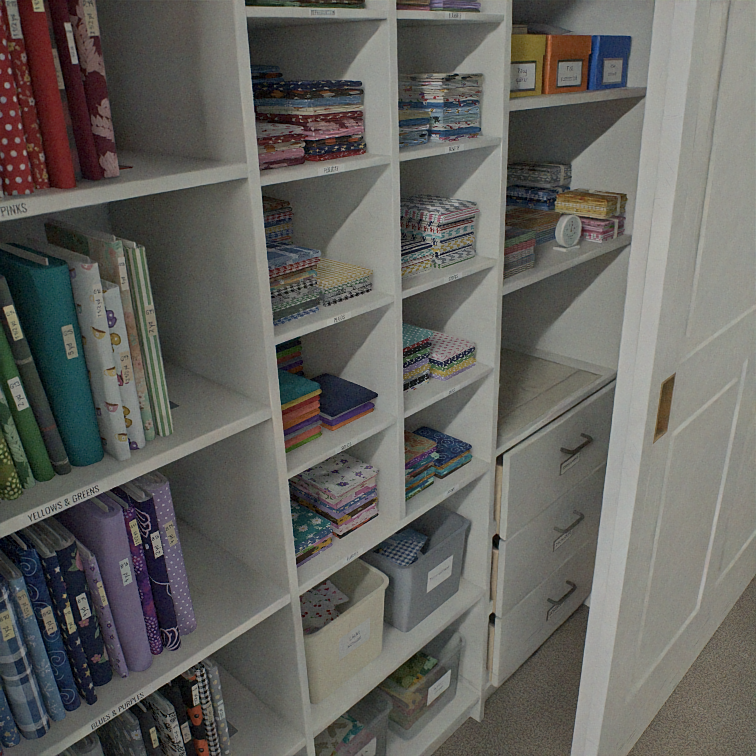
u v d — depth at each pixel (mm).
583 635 2147
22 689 905
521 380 1885
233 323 1055
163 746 1167
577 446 1814
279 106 1070
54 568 895
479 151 1329
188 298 1120
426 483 1463
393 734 1735
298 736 1338
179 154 1015
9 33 713
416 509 1405
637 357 1201
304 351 1407
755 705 1886
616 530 1340
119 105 1084
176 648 1080
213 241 1024
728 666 2013
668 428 1323
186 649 1085
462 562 1722
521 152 1919
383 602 1460
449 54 1306
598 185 1800
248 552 1251
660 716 1870
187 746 1166
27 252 859
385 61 1052
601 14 1658
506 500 1621
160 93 1000
